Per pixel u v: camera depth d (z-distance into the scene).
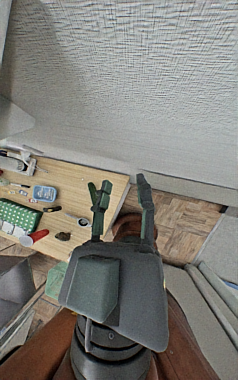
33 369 0.076
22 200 0.593
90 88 0.074
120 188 0.477
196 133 0.094
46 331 0.105
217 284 0.888
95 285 0.065
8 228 0.574
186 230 1.131
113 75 0.061
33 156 0.549
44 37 0.051
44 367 0.077
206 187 0.332
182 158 0.156
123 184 0.473
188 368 0.160
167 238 1.178
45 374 0.074
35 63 0.065
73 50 0.054
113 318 0.065
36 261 1.586
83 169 0.503
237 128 0.077
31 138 0.252
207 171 0.186
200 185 0.323
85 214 0.525
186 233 1.134
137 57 0.050
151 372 0.066
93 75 0.064
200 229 1.103
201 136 0.096
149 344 0.056
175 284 0.902
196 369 0.159
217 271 1.113
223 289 0.833
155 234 1.005
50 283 1.296
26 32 0.051
